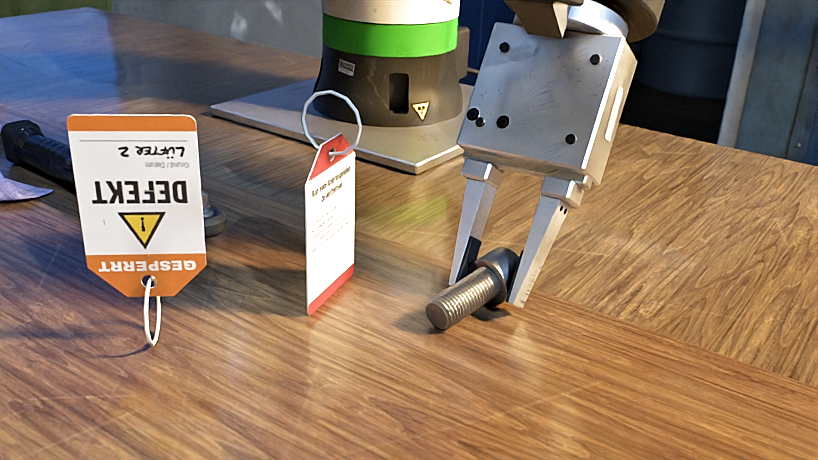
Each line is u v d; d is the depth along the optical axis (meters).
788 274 0.552
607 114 0.471
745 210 0.652
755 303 0.513
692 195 0.677
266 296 0.496
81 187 0.404
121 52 1.056
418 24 0.757
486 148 0.491
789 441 0.390
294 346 0.447
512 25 0.500
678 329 0.481
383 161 0.709
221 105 0.823
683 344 0.465
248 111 0.808
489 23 3.439
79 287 0.497
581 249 0.575
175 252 0.425
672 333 0.477
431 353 0.446
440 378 0.425
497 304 0.492
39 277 0.506
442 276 0.528
